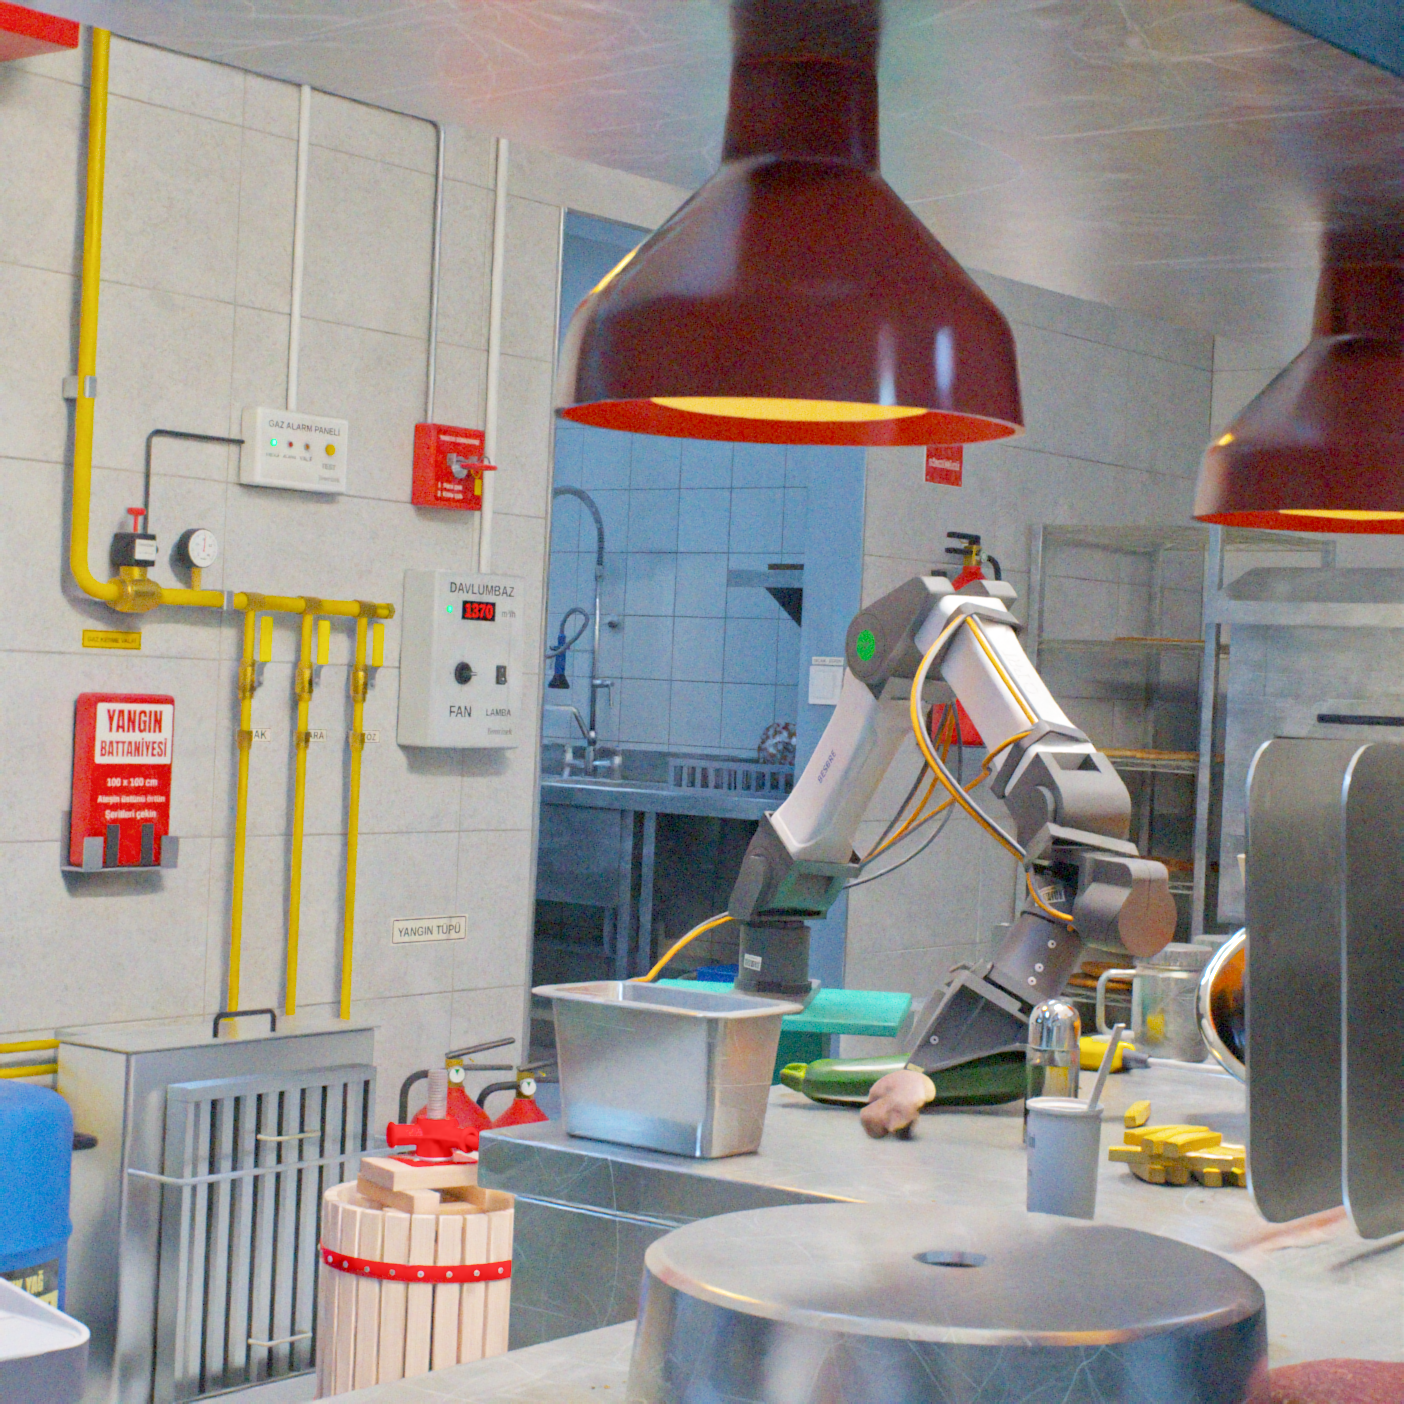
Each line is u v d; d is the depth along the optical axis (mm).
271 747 4583
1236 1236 1586
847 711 2281
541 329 5086
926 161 920
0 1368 2715
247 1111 4131
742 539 8158
